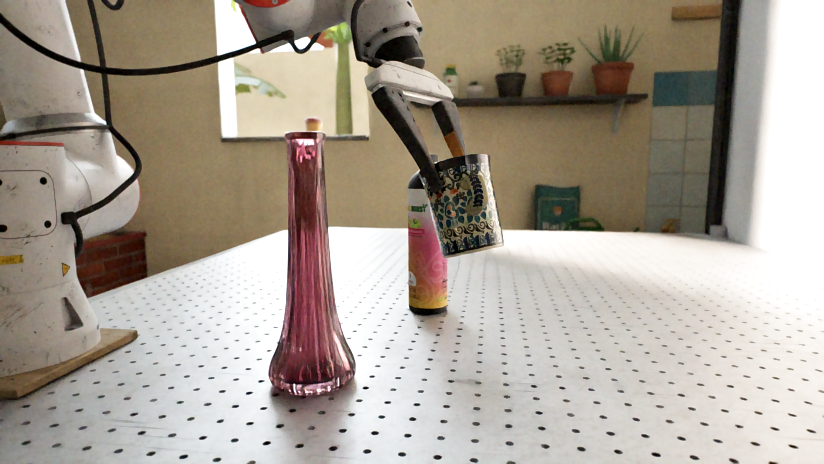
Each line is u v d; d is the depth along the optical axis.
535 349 0.562
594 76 2.242
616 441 0.379
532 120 2.423
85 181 0.575
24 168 0.480
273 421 0.410
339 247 1.214
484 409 0.428
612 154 2.376
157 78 2.760
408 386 0.472
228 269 0.977
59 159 0.517
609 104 2.349
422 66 0.609
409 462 0.354
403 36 0.583
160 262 2.913
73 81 0.619
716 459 0.356
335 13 0.601
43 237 0.498
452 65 2.338
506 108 2.438
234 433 0.392
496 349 0.562
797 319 0.662
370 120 2.570
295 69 5.486
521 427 0.399
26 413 0.425
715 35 2.229
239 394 0.457
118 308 0.727
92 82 2.838
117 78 2.805
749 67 1.236
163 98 2.769
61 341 0.504
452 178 0.543
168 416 0.419
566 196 2.312
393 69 0.551
